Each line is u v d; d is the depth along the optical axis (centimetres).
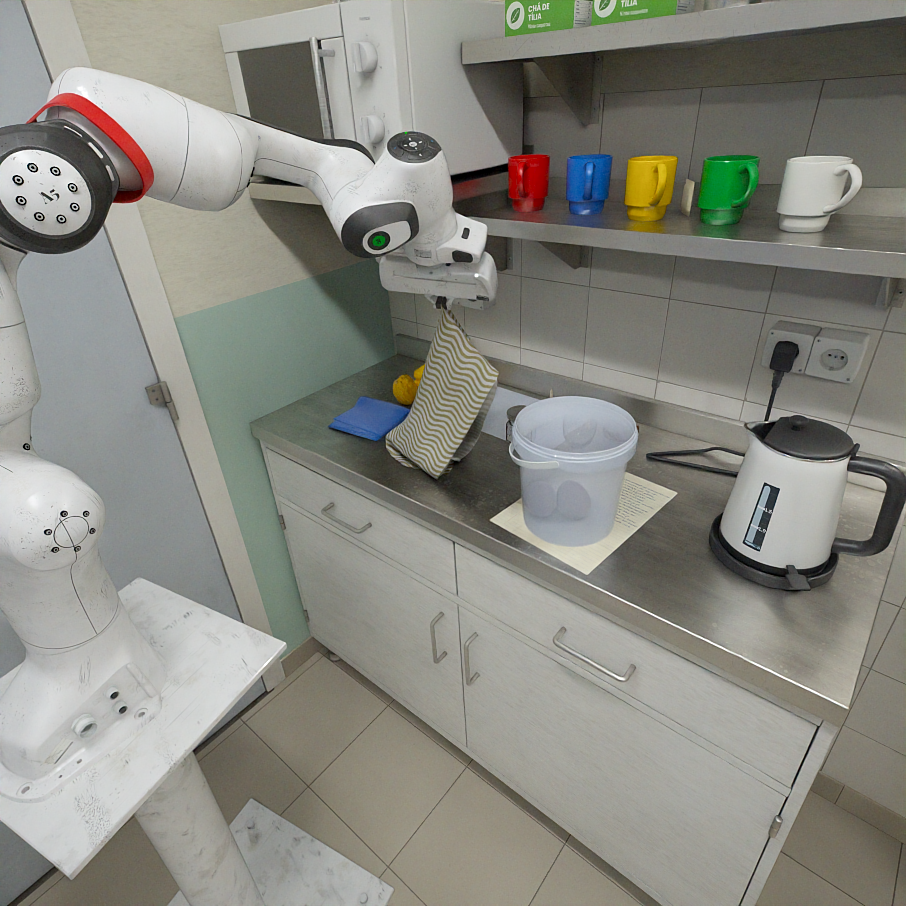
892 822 138.6
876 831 141.8
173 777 89.9
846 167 78.8
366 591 146.2
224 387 139.1
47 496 58.3
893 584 115.2
